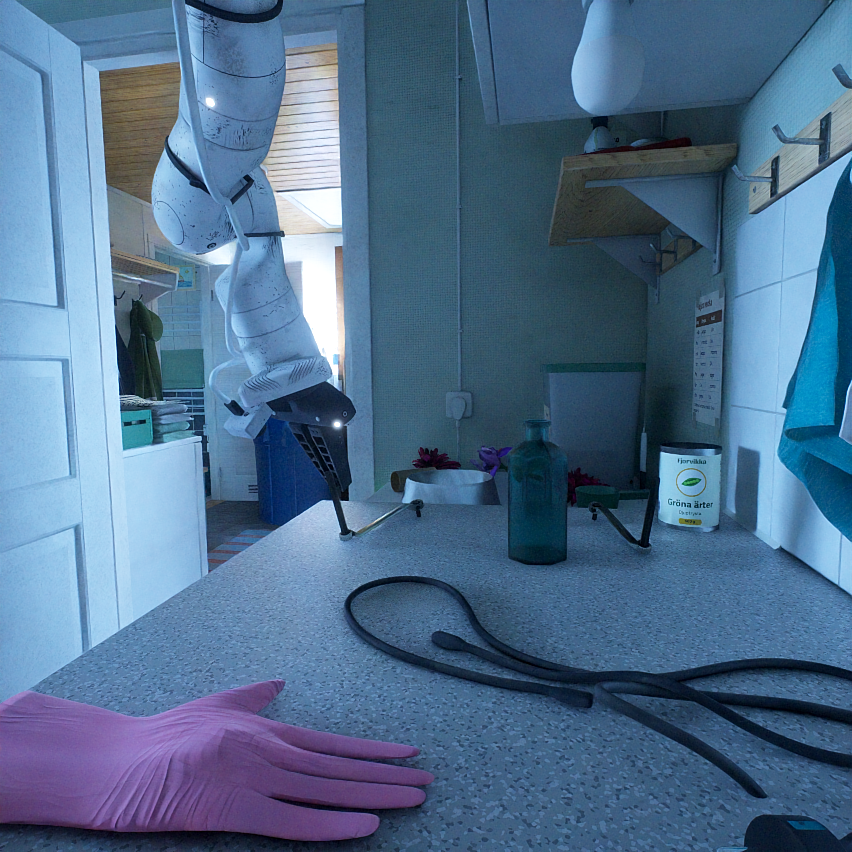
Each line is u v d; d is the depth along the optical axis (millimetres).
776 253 660
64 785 274
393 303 1508
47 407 1489
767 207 685
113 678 391
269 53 381
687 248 999
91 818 258
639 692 336
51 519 1497
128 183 3570
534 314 1446
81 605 1614
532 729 330
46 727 318
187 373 5137
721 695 347
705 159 809
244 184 499
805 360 443
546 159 1406
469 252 1460
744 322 756
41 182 1469
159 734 306
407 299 1500
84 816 259
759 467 706
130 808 258
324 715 346
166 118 2670
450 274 1474
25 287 1424
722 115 868
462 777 292
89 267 1624
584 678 365
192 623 476
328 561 627
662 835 254
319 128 2804
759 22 588
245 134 419
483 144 1429
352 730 331
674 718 338
